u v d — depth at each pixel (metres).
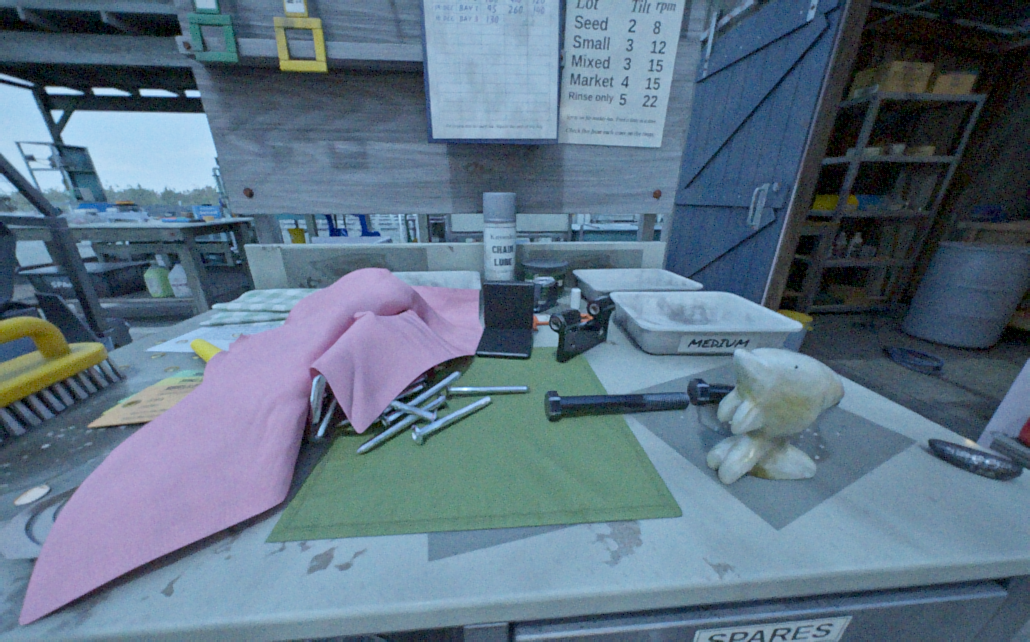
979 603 0.232
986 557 0.193
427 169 0.652
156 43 3.257
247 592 0.174
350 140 0.625
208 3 0.505
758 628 0.221
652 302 0.553
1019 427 1.069
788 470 0.241
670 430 0.296
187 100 5.184
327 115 0.608
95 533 0.180
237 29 0.556
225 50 0.527
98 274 2.677
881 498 0.230
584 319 0.547
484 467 0.254
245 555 0.192
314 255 0.697
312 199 0.656
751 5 2.109
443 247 0.711
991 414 1.740
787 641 0.230
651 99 0.637
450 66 0.550
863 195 2.970
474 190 0.672
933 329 2.562
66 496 0.211
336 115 0.609
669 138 0.665
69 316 0.892
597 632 0.211
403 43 0.579
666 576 0.182
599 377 0.383
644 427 0.300
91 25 3.461
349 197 0.659
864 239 3.379
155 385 0.359
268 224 0.680
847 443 0.281
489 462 0.258
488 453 0.267
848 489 0.237
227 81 0.580
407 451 0.270
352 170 0.643
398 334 0.325
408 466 0.255
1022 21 2.722
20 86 4.836
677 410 0.324
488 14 0.536
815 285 3.020
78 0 2.936
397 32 0.573
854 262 2.971
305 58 0.540
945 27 2.779
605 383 0.371
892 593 0.232
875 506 0.224
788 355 0.211
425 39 0.540
